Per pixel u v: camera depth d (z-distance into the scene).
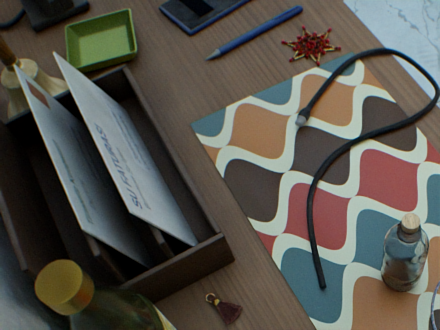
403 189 0.543
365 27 0.628
